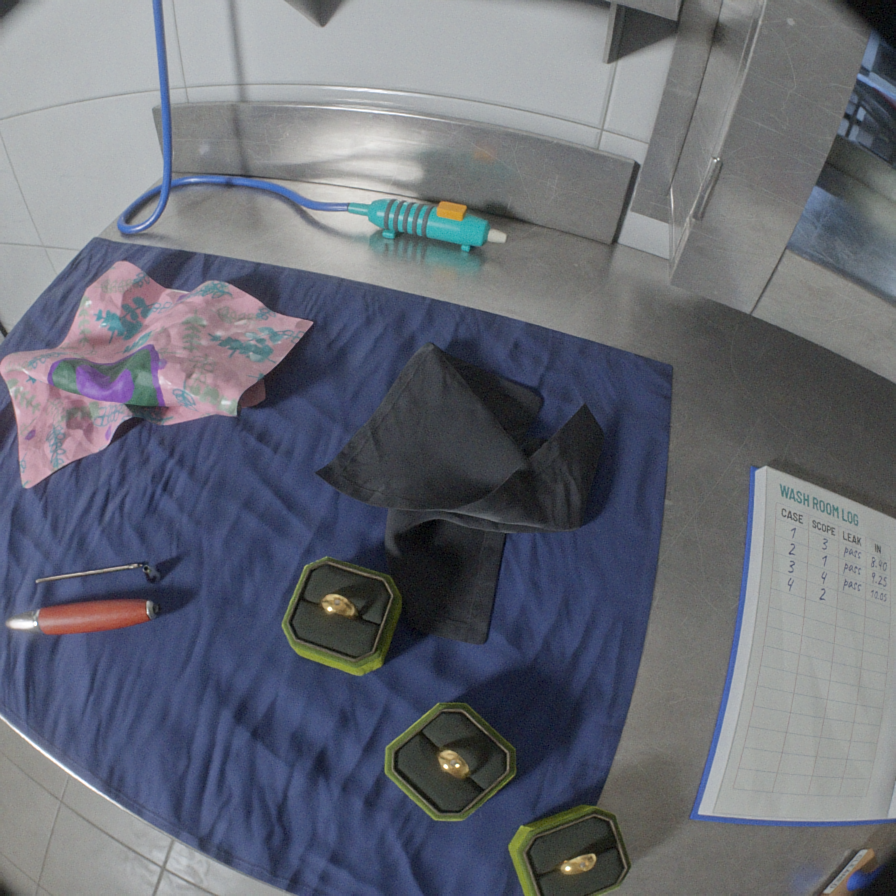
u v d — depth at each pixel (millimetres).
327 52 425
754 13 194
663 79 358
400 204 479
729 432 399
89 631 287
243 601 318
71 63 453
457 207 469
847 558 328
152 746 264
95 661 287
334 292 457
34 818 823
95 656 289
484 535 346
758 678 285
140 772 253
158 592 316
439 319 444
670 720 286
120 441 372
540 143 445
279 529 344
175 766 259
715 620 320
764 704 276
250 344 403
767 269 329
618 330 449
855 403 428
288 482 362
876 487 378
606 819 231
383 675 299
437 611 315
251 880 847
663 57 340
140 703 277
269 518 347
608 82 381
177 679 288
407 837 249
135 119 531
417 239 501
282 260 481
